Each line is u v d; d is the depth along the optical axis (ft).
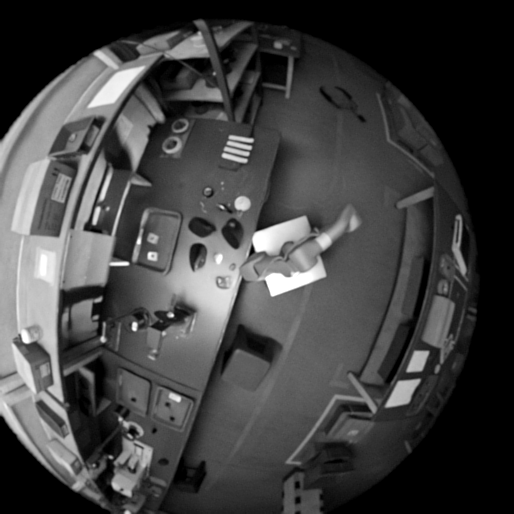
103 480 3.634
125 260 3.616
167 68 2.388
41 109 0.943
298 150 5.264
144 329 3.514
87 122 1.431
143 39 1.271
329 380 5.513
